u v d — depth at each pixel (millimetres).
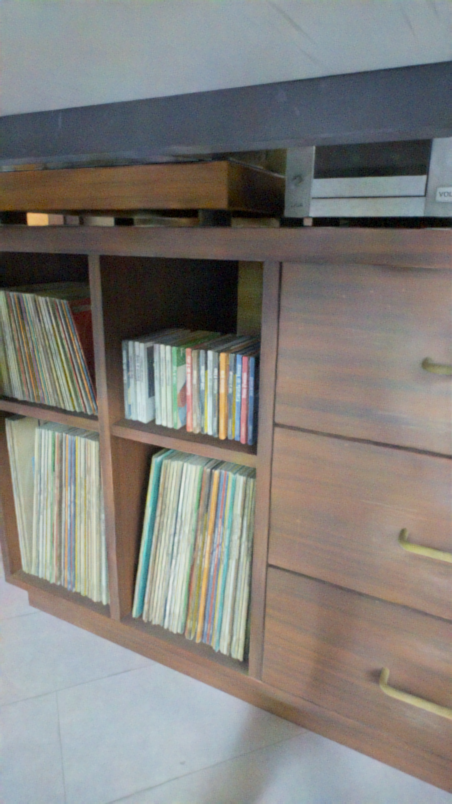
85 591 943
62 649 952
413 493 585
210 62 286
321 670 711
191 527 786
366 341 564
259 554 707
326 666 705
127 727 804
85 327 803
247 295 1086
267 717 824
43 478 912
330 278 564
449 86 279
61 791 711
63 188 715
